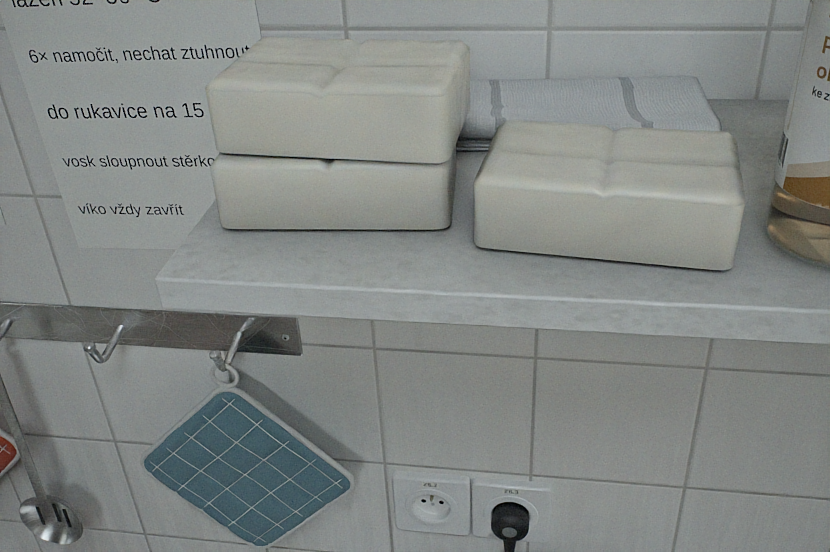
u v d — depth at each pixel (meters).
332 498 0.819
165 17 0.631
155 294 0.783
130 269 0.771
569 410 0.782
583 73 0.608
